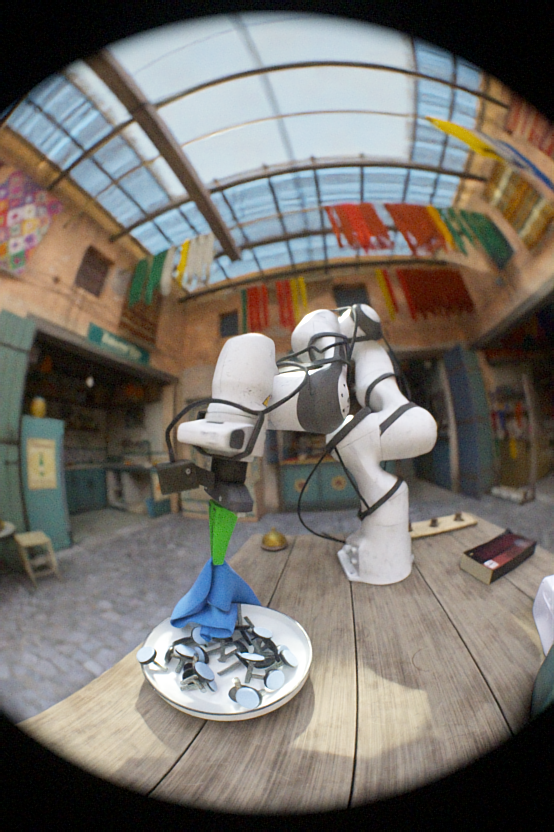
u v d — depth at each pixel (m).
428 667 0.123
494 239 1.300
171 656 0.175
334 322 0.536
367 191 1.967
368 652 0.194
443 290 2.586
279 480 3.558
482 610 0.177
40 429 1.597
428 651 0.153
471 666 0.085
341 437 0.474
